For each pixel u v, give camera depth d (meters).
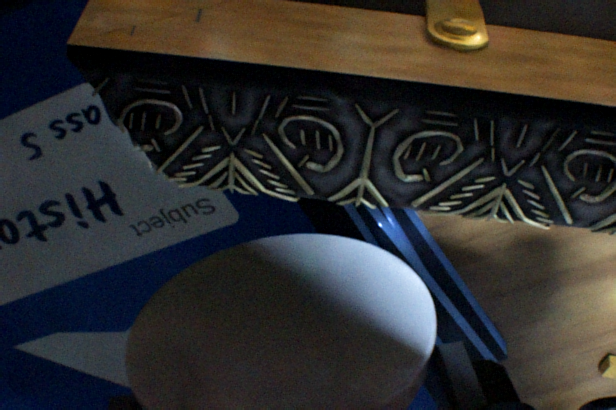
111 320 0.414
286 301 0.263
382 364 0.243
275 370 0.246
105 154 0.366
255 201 0.374
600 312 0.437
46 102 0.354
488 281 0.430
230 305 0.264
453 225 0.414
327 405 0.236
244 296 0.266
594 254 0.419
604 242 0.415
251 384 0.244
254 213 0.378
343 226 0.379
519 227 0.413
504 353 0.444
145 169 0.369
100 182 0.373
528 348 0.452
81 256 0.395
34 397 0.445
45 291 0.407
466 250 0.421
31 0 0.333
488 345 0.442
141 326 0.263
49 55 0.343
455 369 0.242
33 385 0.440
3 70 0.347
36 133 0.362
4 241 0.392
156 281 0.400
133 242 0.389
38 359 0.430
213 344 0.255
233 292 0.268
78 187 0.375
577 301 0.434
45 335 0.421
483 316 0.437
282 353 0.250
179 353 0.254
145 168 0.368
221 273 0.273
